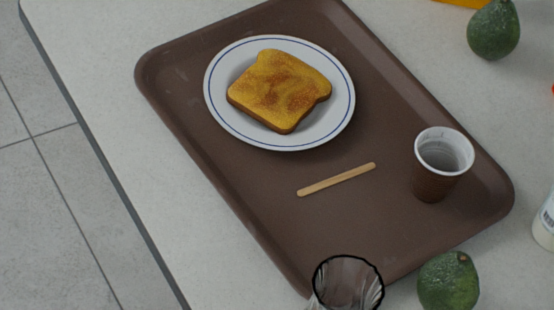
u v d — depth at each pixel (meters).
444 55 1.488
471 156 1.286
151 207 1.282
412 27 1.512
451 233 1.299
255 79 1.380
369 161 1.358
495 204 1.332
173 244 1.255
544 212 1.284
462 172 1.265
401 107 1.417
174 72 1.407
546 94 1.467
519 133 1.420
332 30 1.485
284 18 1.488
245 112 1.356
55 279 2.050
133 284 2.063
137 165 1.316
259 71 1.389
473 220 1.316
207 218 1.282
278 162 1.340
